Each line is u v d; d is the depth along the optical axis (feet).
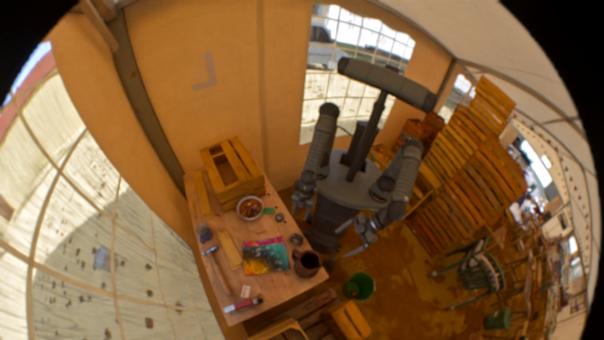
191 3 0.937
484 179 3.341
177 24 1.236
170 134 3.272
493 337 3.412
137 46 1.160
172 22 1.141
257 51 2.536
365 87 4.473
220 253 3.222
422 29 2.080
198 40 1.775
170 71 2.063
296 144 5.705
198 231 3.182
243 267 3.122
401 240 6.640
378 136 7.295
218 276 2.948
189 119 3.267
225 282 2.910
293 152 5.980
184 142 3.684
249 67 2.829
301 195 2.712
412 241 6.636
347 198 3.124
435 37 2.318
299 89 3.882
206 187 3.953
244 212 3.469
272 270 3.075
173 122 3.079
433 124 6.054
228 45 2.158
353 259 6.212
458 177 3.897
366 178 3.388
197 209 3.657
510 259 6.193
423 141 6.692
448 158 5.301
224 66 2.566
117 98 1.502
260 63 2.834
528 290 2.768
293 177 7.225
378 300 5.507
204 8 1.165
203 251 3.220
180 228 3.696
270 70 3.099
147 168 2.690
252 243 3.329
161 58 1.705
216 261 3.144
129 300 1.153
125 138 1.873
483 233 7.084
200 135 3.796
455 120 4.176
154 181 2.931
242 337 4.255
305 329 4.720
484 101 2.454
